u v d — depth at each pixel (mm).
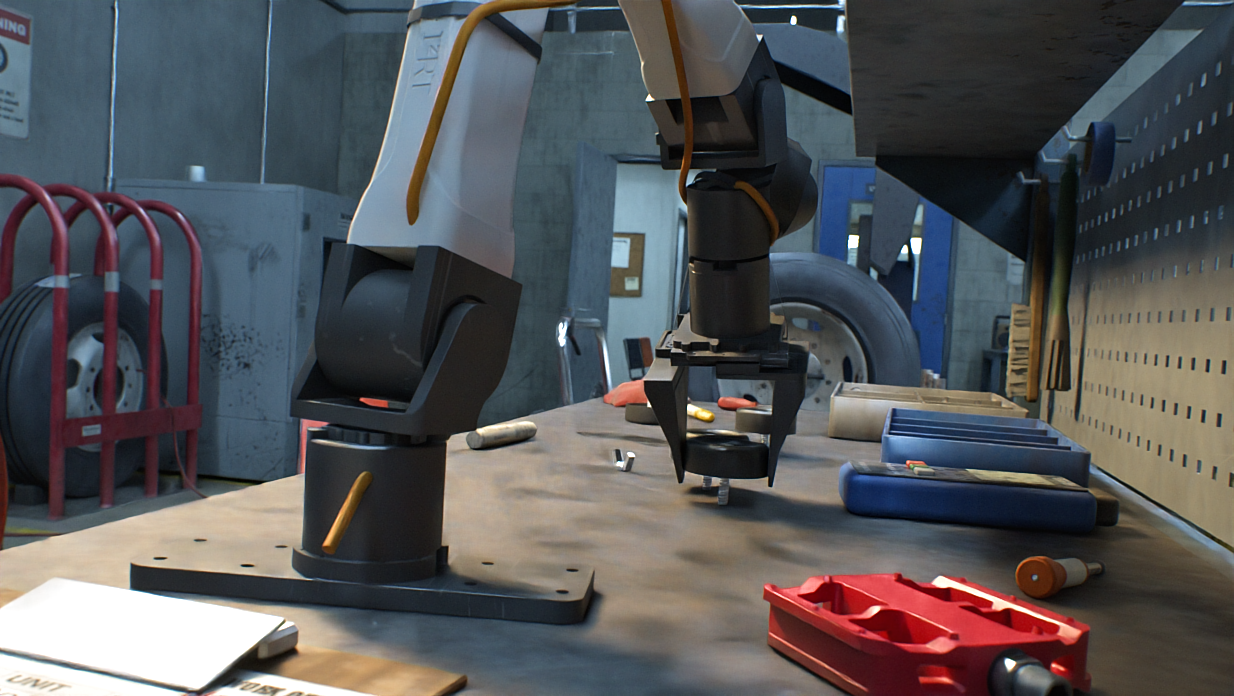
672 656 425
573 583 487
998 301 7269
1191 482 837
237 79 6996
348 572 465
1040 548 689
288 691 350
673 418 766
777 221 764
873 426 1270
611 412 1456
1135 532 769
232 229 5598
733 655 431
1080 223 1366
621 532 660
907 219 4200
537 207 8012
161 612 389
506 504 730
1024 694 363
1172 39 6968
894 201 4209
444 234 480
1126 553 690
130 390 5159
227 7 6836
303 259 5553
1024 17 888
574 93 7918
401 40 8225
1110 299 1164
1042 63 1032
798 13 12789
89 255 5788
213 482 5648
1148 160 1043
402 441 479
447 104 495
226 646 366
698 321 772
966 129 1387
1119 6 844
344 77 8346
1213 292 817
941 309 7350
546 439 1109
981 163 1597
